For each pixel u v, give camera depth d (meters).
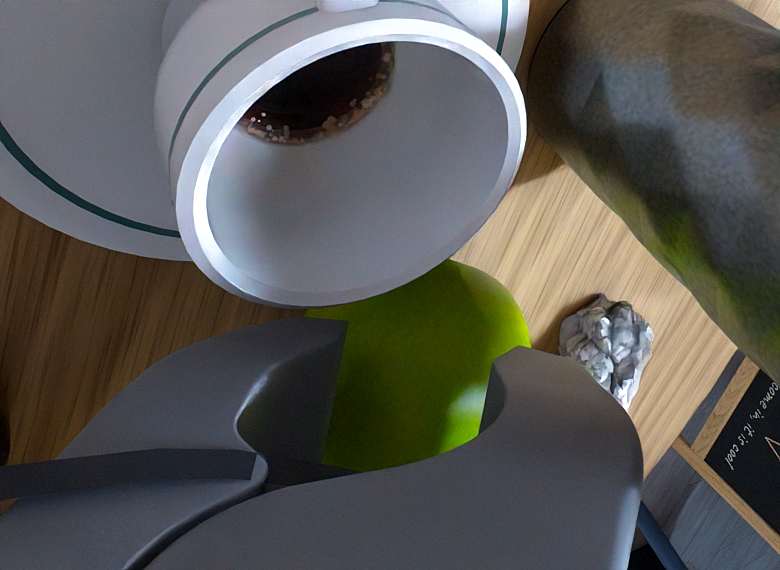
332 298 0.146
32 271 0.176
